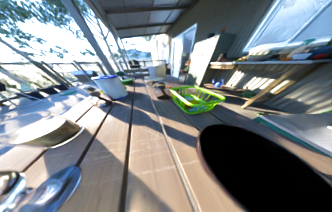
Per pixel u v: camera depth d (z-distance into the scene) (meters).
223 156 0.119
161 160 0.126
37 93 1.886
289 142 0.144
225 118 0.211
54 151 0.147
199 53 1.783
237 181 0.092
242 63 1.025
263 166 0.099
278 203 0.071
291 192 0.074
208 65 1.542
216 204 0.085
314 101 0.886
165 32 3.691
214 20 1.610
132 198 0.092
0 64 1.720
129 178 0.108
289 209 0.066
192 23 2.155
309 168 0.073
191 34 6.745
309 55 0.705
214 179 0.068
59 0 4.321
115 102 0.331
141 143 0.155
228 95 1.677
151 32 3.460
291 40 0.924
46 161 0.132
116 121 0.218
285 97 1.065
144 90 0.464
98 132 0.185
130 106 0.294
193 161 0.123
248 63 0.970
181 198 0.090
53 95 2.183
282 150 0.091
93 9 1.546
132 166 0.120
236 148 0.125
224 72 1.737
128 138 0.169
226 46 1.461
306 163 0.075
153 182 0.103
